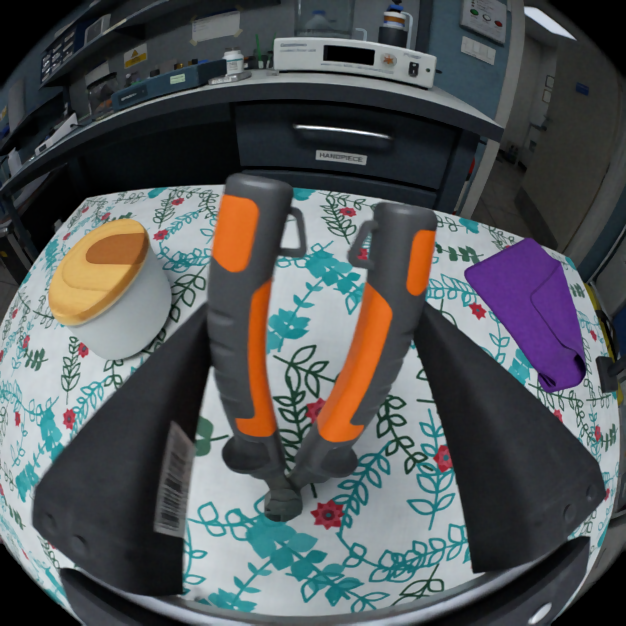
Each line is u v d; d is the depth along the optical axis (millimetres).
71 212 1118
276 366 238
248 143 471
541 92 1678
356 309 276
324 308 275
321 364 241
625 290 816
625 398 673
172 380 59
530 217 1675
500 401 53
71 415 185
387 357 84
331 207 377
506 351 252
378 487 181
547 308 289
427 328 85
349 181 526
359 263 78
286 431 206
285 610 110
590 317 289
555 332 266
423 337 88
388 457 195
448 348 72
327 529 160
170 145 1051
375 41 579
